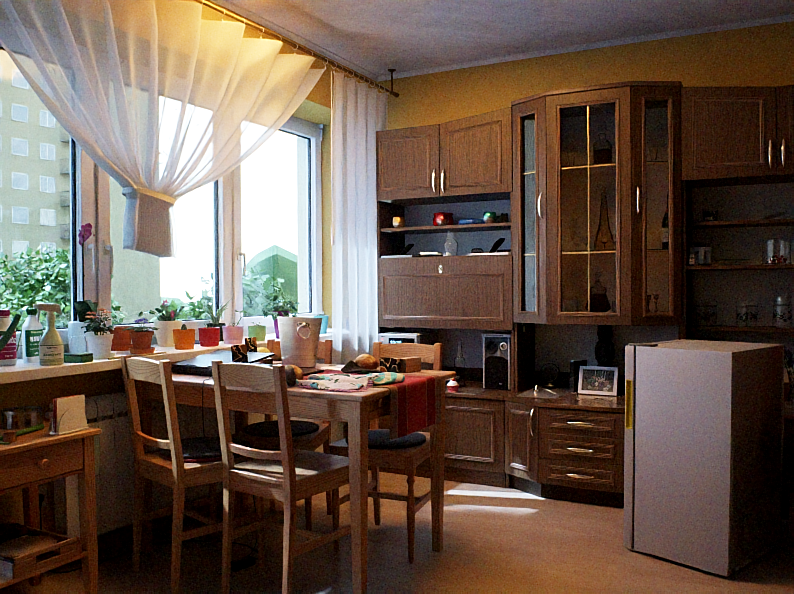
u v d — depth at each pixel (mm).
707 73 3820
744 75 3733
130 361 2670
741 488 2667
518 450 3785
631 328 4035
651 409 2849
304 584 2644
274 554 2946
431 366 4416
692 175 3532
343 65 4411
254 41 3655
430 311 4230
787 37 3629
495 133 4013
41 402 2747
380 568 2796
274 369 2354
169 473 2592
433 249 4600
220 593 2561
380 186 4362
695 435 2705
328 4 3510
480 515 3439
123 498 2954
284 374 2362
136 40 3033
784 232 3654
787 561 2778
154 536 3153
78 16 2740
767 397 2799
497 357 4109
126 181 2701
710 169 3492
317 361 4267
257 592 2572
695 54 3845
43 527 2749
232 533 2571
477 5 3535
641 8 3557
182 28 3205
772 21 3653
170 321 3325
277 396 2364
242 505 3477
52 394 2790
